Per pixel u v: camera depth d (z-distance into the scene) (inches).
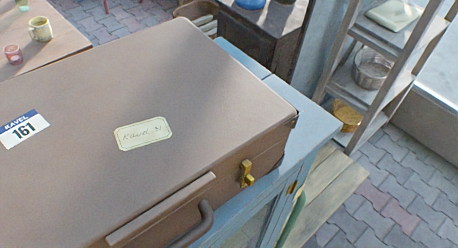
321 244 75.96
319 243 76.06
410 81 82.50
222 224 22.63
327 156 82.63
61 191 16.72
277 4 81.52
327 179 78.50
